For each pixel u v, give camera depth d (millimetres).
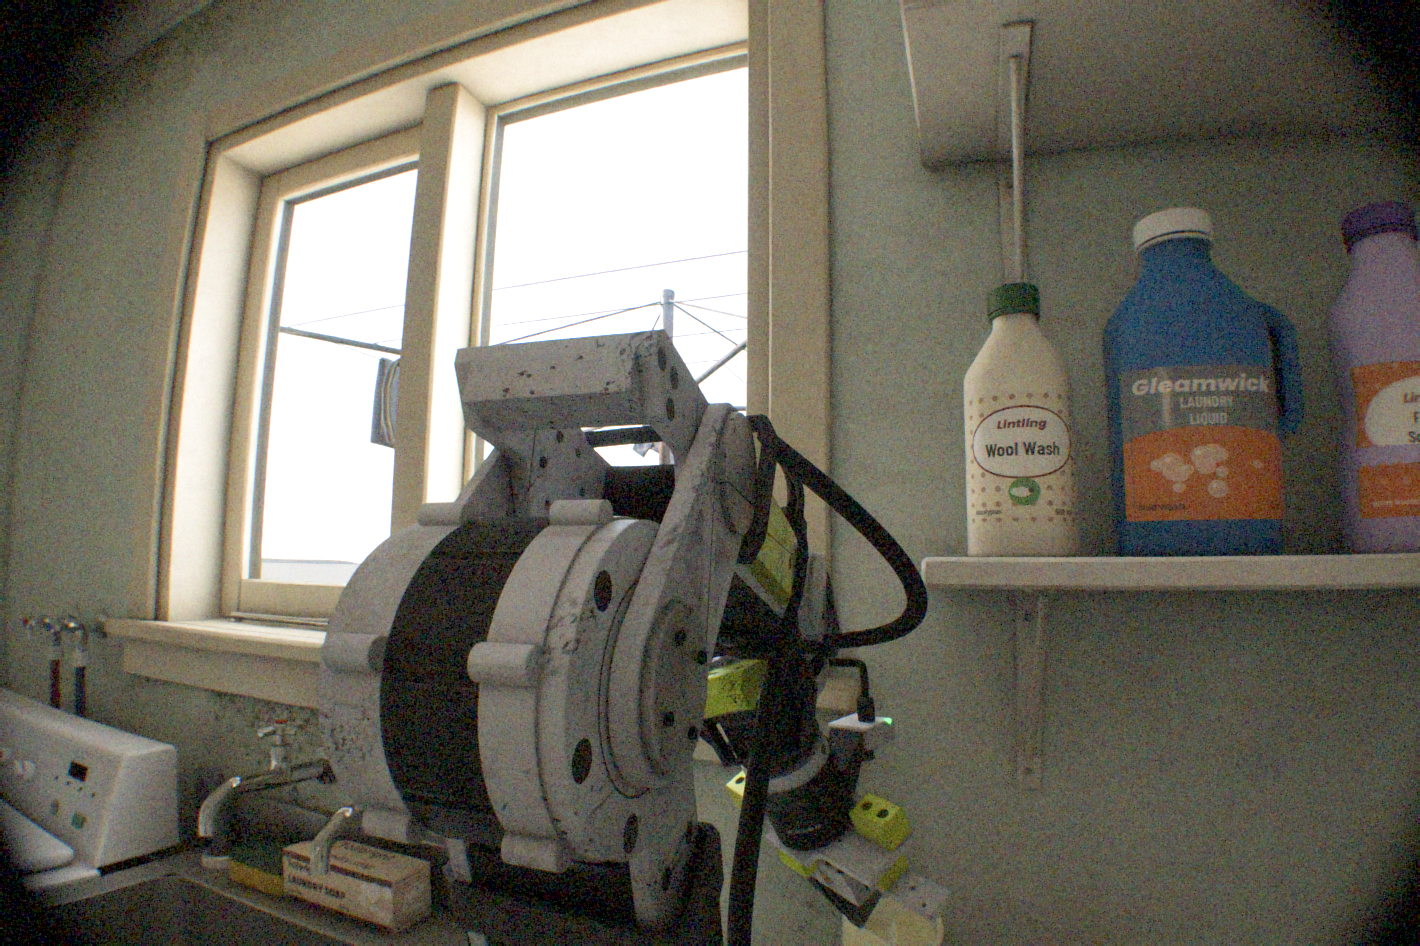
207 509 1045
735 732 419
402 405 885
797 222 680
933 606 622
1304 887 498
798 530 387
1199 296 450
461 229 927
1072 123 570
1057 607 588
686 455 209
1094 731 568
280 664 860
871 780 625
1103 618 575
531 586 144
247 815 861
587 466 266
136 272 1094
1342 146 532
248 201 1104
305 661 816
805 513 651
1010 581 419
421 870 714
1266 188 555
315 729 852
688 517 183
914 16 459
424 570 155
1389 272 413
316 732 851
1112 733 563
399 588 152
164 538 992
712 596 203
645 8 789
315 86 950
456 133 912
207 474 1046
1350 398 434
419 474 865
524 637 138
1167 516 444
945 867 597
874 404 655
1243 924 511
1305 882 498
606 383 181
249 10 1072
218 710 919
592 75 913
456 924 702
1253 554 427
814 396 659
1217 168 570
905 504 638
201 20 1131
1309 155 543
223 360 1072
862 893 429
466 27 857
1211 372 441
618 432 265
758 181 715
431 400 874
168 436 1010
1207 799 533
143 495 996
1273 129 543
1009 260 622
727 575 219
